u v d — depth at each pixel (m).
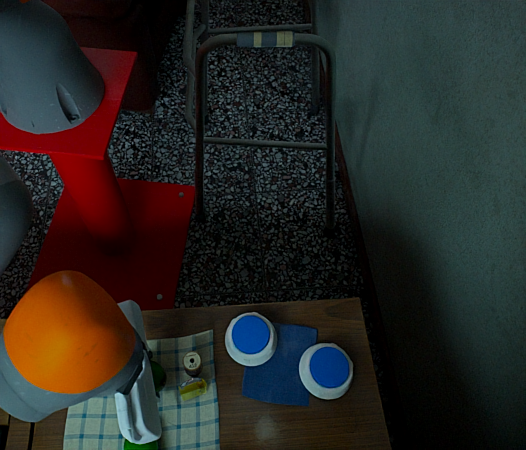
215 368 0.828
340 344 0.847
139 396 0.671
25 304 0.518
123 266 1.736
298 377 0.817
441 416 1.175
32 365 0.499
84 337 0.497
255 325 0.829
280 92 2.180
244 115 2.112
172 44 2.348
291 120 2.095
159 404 0.798
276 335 0.847
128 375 0.612
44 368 0.497
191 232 1.818
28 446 0.769
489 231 0.922
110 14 1.638
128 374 0.610
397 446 1.443
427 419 1.258
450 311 1.098
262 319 0.842
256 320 0.834
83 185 1.370
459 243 1.039
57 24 0.997
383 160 1.471
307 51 2.315
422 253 1.230
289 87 2.195
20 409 0.519
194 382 0.730
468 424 1.045
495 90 0.877
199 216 1.803
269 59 2.289
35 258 1.768
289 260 1.756
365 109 1.613
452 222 1.065
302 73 2.240
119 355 0.551
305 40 1.121
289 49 2.323
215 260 1.758
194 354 0.794
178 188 1.905
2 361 0.522
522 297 0.833
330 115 1.309
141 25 1.734
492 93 0.887
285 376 0.818
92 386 0.532
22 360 0.505
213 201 1.887
